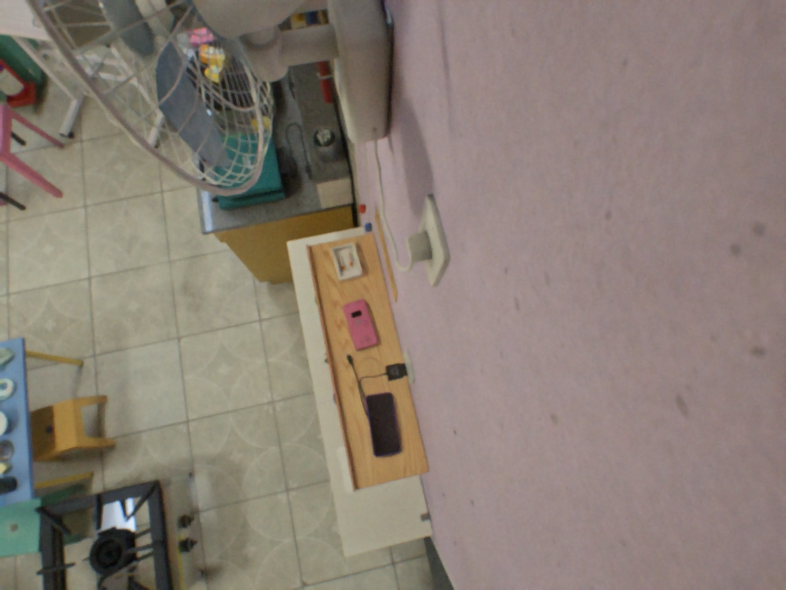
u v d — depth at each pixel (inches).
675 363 6.58
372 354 51.48
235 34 19.10
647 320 7.02
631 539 8.89
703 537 6.74
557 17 7.68
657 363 6.99
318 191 67.41
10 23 78.21
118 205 109.98
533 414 13.00
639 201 6.63
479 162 13.06
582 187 8.05
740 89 4.68
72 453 95.28
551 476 12.59
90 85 13.46
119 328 102.38
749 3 4.39
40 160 112.43
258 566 90.96
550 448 12.23
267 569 90.87
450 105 14.62
